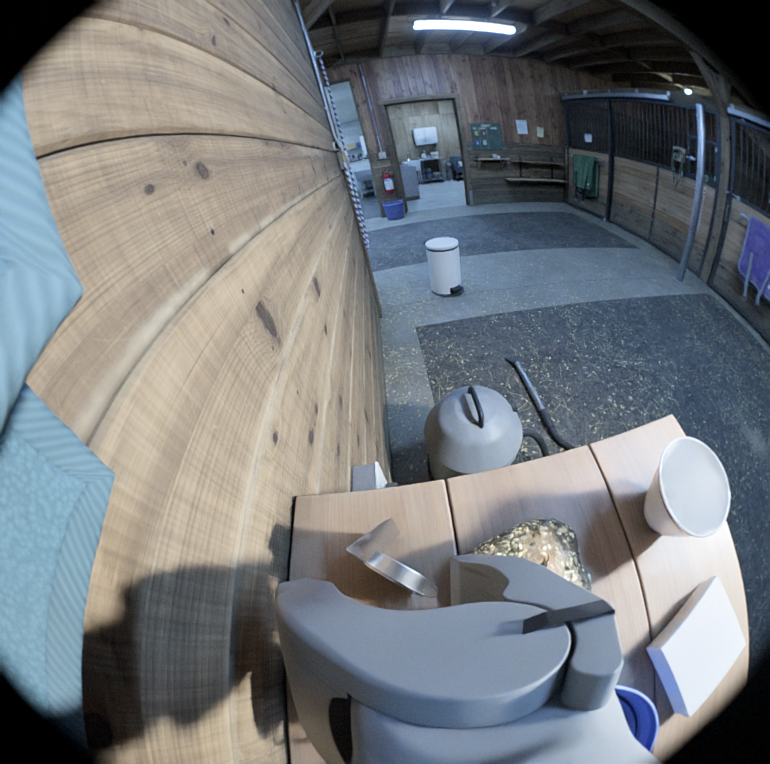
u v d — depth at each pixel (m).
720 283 1.410
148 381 0.126
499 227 3.300
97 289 0.091
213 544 0.146
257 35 0.221
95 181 0.073
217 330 0.201
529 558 0.155
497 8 0.854
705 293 1.568
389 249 3.264
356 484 0.508
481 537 0.207
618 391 1.207
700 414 0.908
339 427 0.509
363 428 0.732
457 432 0.808
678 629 0.067
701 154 0.723
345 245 0.990
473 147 3.655
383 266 2.888
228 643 0.116
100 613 0.051
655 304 1.618
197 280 0.178
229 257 0.231
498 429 0.781
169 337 0.147
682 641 0.056
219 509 0.163
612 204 2.948
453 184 6.888
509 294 2.047
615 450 0.221
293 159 0.451
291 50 0.461
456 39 1.926
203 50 0.117
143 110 0.085
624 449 0.218
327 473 0.397
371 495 0.258
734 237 0.968
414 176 5.208
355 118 7.420
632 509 0.175
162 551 0.104
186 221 0.162
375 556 0.178
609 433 1.069
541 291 2.005
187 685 0.067
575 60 1.752
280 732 0.096
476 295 2.119
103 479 0.051
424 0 0.975
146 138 0.101
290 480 0.280
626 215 2.745
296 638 0.054
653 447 0.205
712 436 0.795
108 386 0.097
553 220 3.361
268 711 0.104
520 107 2.958
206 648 0.097
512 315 1.849
